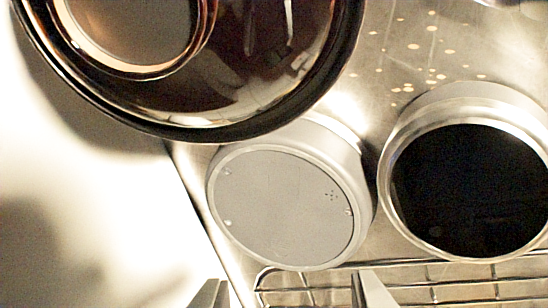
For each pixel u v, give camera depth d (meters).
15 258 0.404
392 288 0.304
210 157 0.318
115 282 0.380
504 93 0.241
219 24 0.175
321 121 0.277
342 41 0.188
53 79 0.306
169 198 0.326
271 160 0.274
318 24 0.177
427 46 0.251
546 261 0.289
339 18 0.181
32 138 0.334
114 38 0.187
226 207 0.297
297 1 0.171
